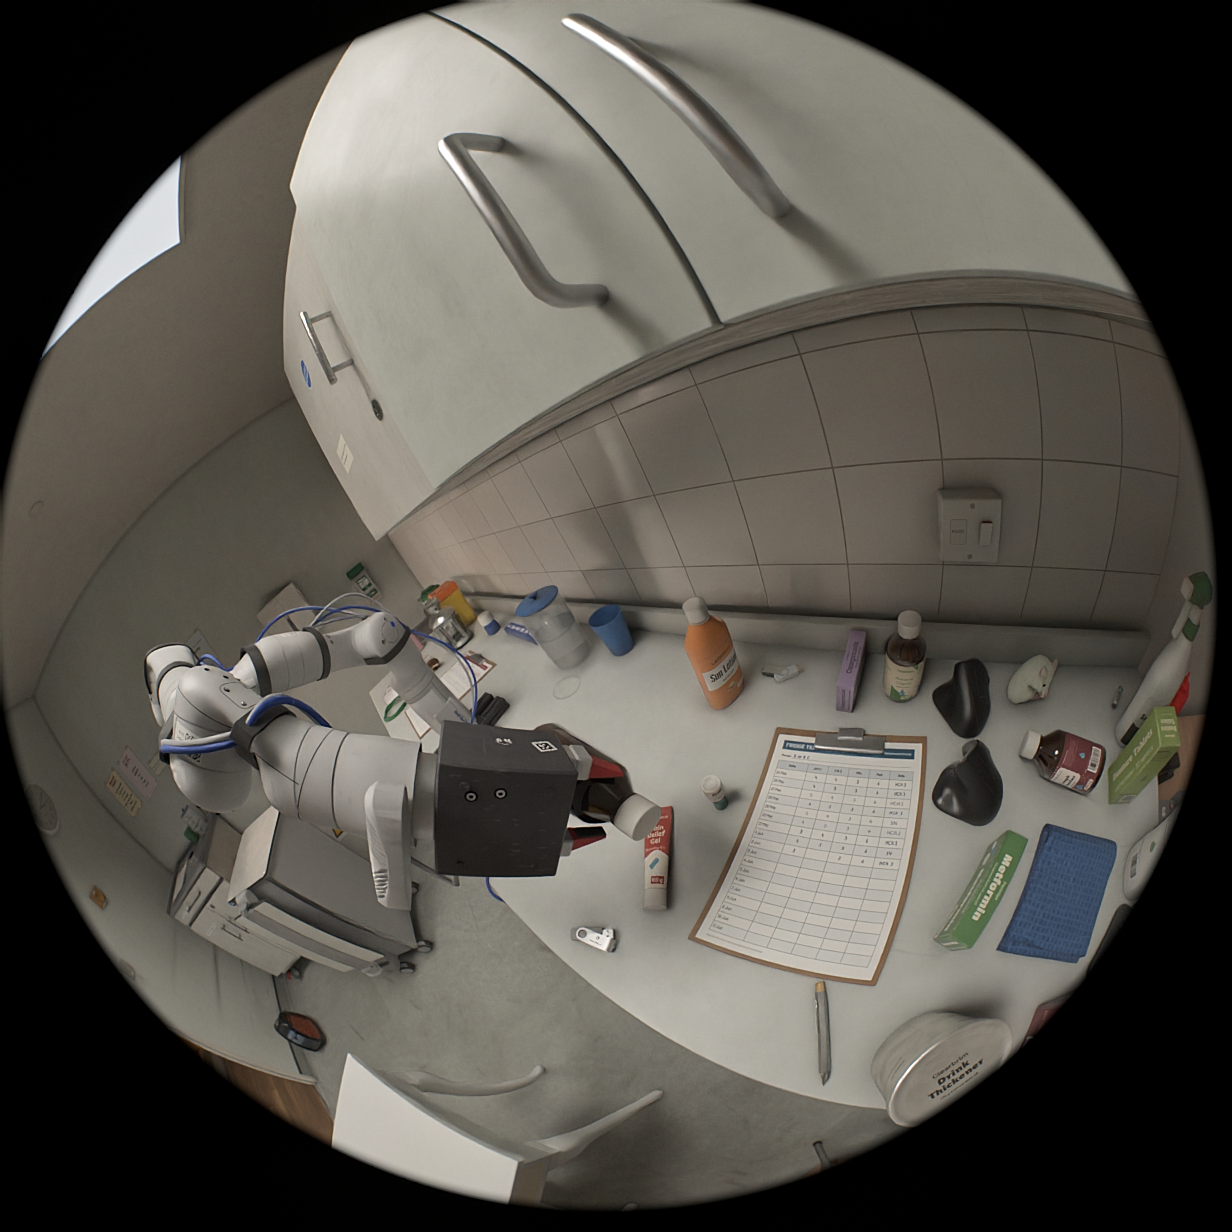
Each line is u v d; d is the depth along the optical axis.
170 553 0.887
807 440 0.377
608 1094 0.307
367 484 0.591
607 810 0.237
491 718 0.768
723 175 0.062
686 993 0.211
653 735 0.561
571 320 0.148
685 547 0.628
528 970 0.833
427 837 0.174
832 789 0.341
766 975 0.197
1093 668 0.149
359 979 0.780
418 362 0.234
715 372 0.390
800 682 0.503
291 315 0.358
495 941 0.975
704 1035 0.157
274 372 0.985
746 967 0.215
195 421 0.717
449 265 0.151
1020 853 0.103
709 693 0.523
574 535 0.800
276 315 0.664
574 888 0.382
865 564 0.425
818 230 0.063
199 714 0.114
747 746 0.462
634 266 0.112
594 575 0.856
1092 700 0.131
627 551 0.729
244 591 1.263
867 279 0.066
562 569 0.925
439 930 1.058
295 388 0.573
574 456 0.640
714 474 0.497
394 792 0.134
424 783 0.180
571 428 0.598
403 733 0.911
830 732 0.406
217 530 1.114
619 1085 0.340
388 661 0.586
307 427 1.435
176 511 0.892
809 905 0.242
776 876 0.290
